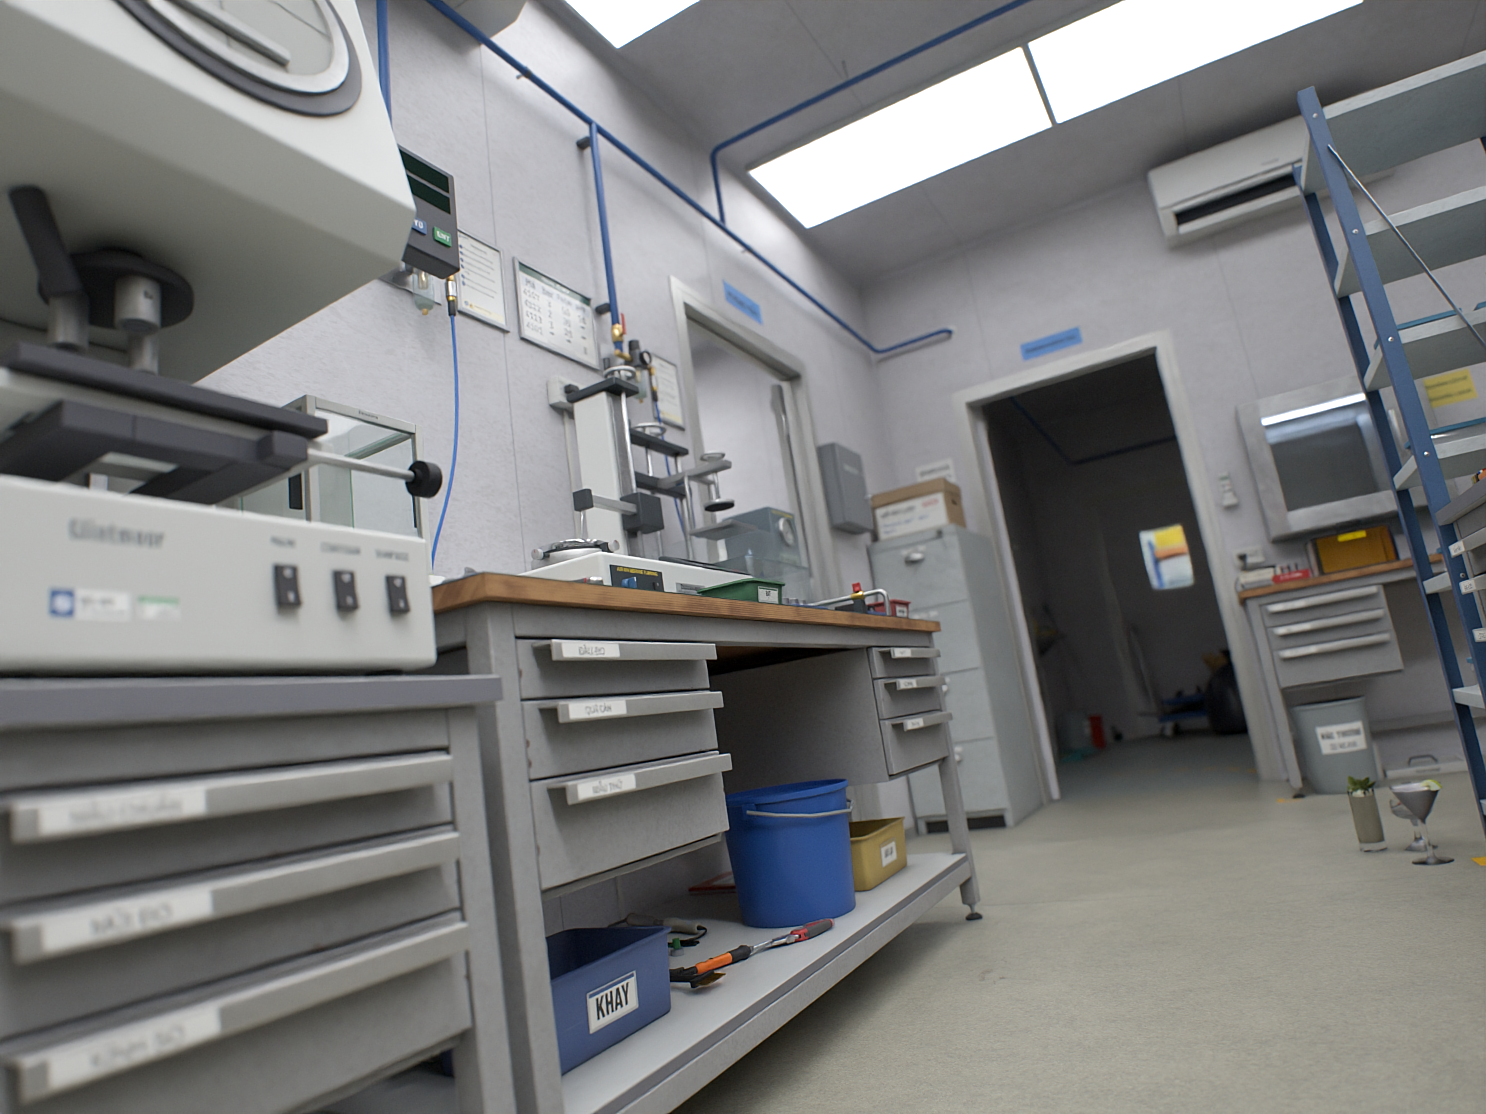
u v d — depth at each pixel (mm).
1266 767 3776
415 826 837
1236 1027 1320
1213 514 3988
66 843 583
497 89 2424
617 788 1086
